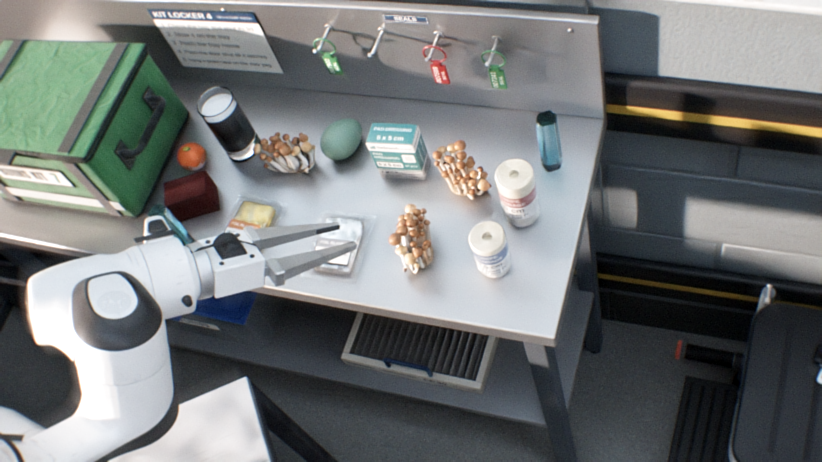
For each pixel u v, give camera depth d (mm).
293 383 2172
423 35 1278
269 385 2183
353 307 1272
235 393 1314
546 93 1316
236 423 1287
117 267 898
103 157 1306
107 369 814
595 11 1194
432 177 1342
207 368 2246
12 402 2322
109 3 1424
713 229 1591
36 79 1384
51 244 1445
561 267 1215
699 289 1756
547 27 1186
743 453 1375
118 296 836
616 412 1957
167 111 1450
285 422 1442
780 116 1227
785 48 1141
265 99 1505
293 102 1487
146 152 1409
